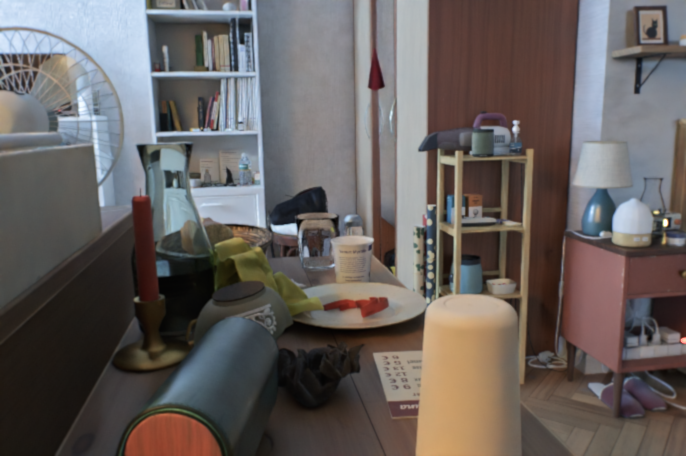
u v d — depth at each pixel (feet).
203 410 1.066
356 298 2.650
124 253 3.048
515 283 7.121
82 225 2.216
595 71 7.068
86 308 2.297
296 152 12.042
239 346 1.360
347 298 2.651
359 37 11.087
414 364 1.950
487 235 7.661
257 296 1.795
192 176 10.816
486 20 7.152
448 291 7.292
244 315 1.743
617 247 6.121
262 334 1.490
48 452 1.808
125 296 3.020
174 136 11.491
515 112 7.425
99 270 2.524
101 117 10.726
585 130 7.331
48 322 1.862
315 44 11.723
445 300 1.343
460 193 6.694
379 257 10.843
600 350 6.511
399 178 8.728
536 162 7.595
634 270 6.052
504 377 1.246
